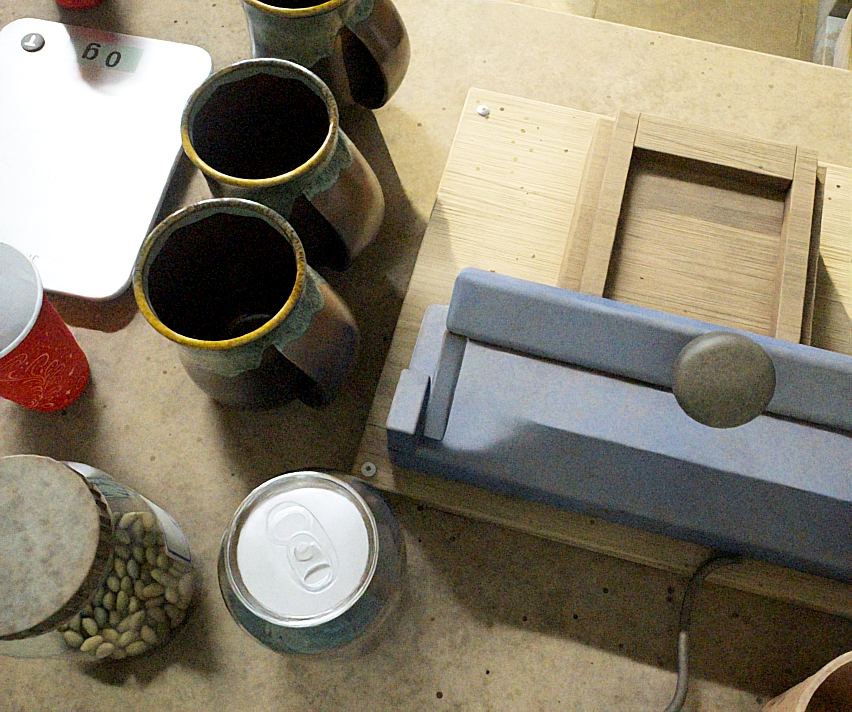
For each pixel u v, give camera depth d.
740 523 0.433
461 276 0.393
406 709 0.451
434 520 0.491
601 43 0.632
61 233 0.545
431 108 0.607
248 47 0.629
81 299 0.545
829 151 0.594
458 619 0.469
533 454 0.447
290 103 0.487
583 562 0.481
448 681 0.456
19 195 0.556
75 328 0.538
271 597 0.330
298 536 0.339
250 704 0.451
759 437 0.451
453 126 0.601
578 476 0.442
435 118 0.604
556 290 0.398
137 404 0.518
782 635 0.466
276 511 0.344
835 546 0.428
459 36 0.634
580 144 0.574
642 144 0.506
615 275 0.484
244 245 0.460
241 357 0.419
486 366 0.466
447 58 0.625
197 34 0.634
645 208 0.502
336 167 0.459
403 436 0.417
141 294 0.406
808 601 0.457
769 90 0.615
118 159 0.567
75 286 0.529
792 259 0.475
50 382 0.476
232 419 0.514
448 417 0.425
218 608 0.471
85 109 0.584
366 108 0.562
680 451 0.448
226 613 0.470
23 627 0.322
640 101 0.611
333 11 0.487
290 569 0.335
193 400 0.519
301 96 0.477
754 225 0.498
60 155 0.568
